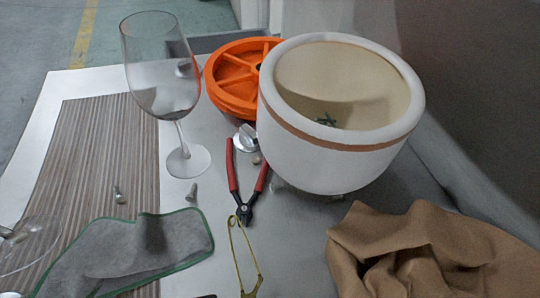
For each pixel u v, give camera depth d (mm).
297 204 423
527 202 338
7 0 2556
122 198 416
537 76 309
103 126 517
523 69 317
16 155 475
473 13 354
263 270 364
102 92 578
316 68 444
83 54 2148
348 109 478
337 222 406
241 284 350
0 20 2362
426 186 446
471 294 316
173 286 351
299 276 360
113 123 522
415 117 312
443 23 392
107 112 540
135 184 441
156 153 479
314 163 327
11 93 1851
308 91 477
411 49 455
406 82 356
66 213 409
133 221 379
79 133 506
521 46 317
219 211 414
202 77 613
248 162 471
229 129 518
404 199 431
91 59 2111
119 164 464
